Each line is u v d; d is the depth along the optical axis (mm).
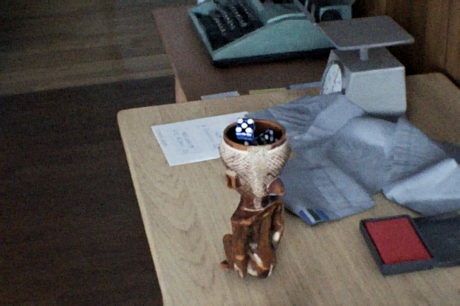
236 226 1072
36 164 2981
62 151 3057
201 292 1105
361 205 1256
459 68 1644
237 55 1910
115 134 3158
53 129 3208
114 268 2446
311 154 1401
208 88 1836
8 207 2742
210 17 2147
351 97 1453
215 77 1884
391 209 1260
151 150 1437
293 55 1939
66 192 2814
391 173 1315
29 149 3078
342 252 1171
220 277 1131
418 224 1218
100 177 2892
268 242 1113
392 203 1274
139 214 2688
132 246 2538
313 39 1932
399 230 1187
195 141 1454
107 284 2382
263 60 1930
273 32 1904
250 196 1060
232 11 2035
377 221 1208
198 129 1492
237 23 2029
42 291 2359
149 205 1289
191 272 1143
